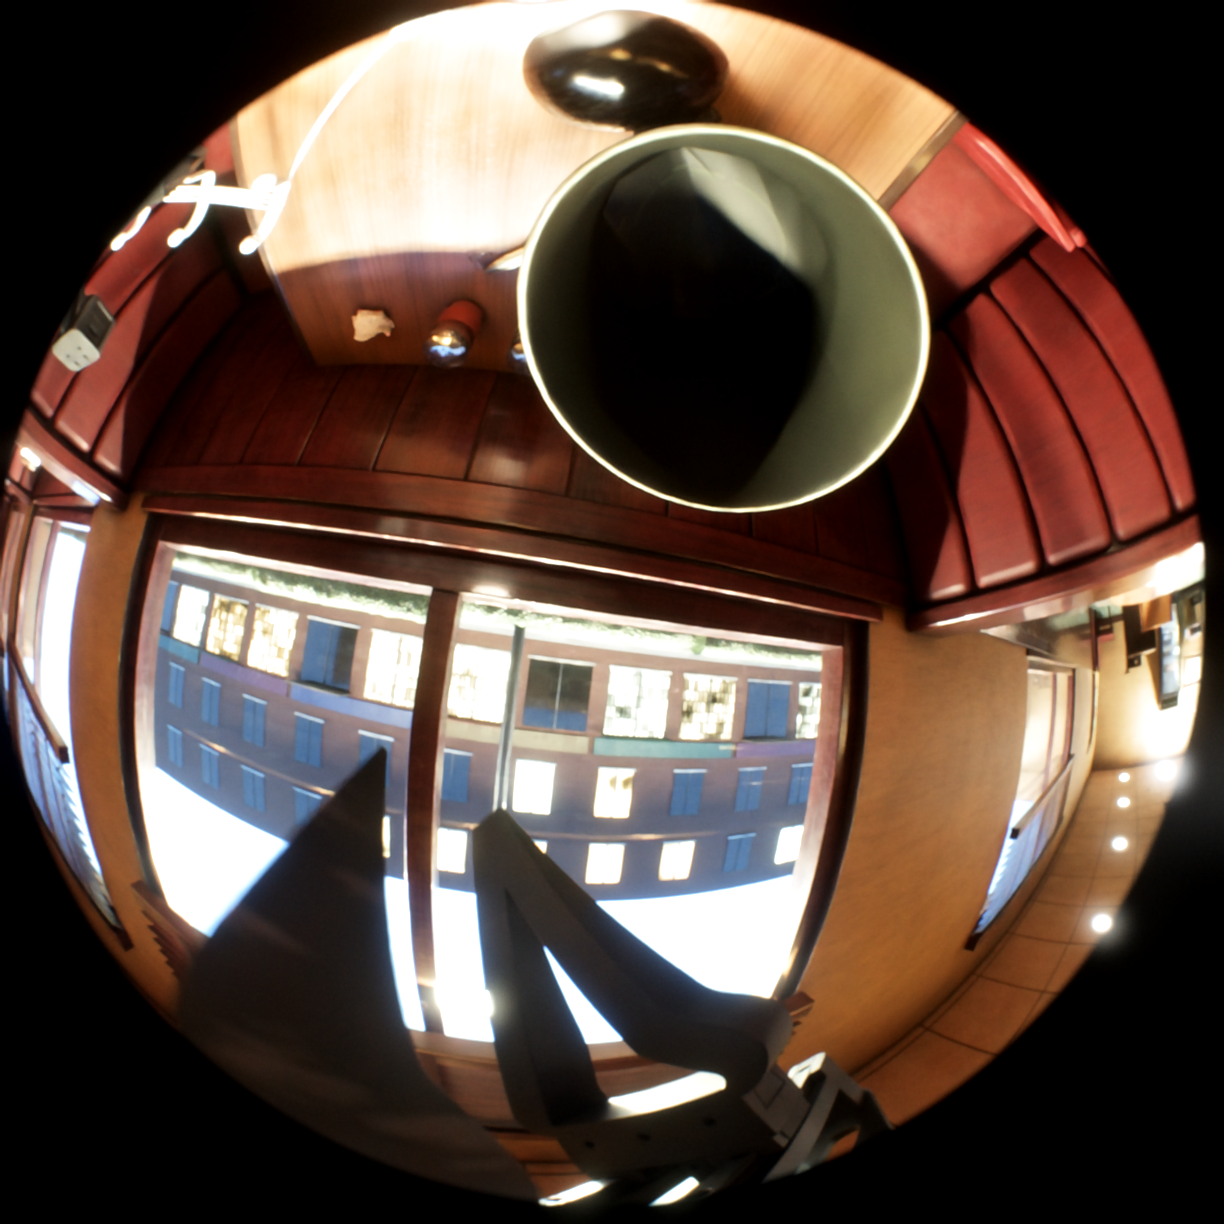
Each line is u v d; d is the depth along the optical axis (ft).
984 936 1.497
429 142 0.442
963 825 1.837
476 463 1.548
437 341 1.149
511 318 1.333
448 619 1.514
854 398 0.629
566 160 0.599
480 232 0.883
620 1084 0.857
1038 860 2.108
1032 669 2.751
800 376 0.806
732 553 1.690
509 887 0.192
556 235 0.371
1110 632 5.493
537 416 1.657
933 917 1.609
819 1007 1.273
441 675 1.463
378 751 0.182
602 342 0.782
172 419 1.165
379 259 0.917
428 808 1.331
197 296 0.849
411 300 1.175
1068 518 0.753
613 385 0.822
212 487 1.202
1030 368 0.754
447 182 0.635
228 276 1.016
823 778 1.794
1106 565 0.505
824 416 0.746
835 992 1.322
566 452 1.646
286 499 1.315
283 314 1.482
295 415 1.400
